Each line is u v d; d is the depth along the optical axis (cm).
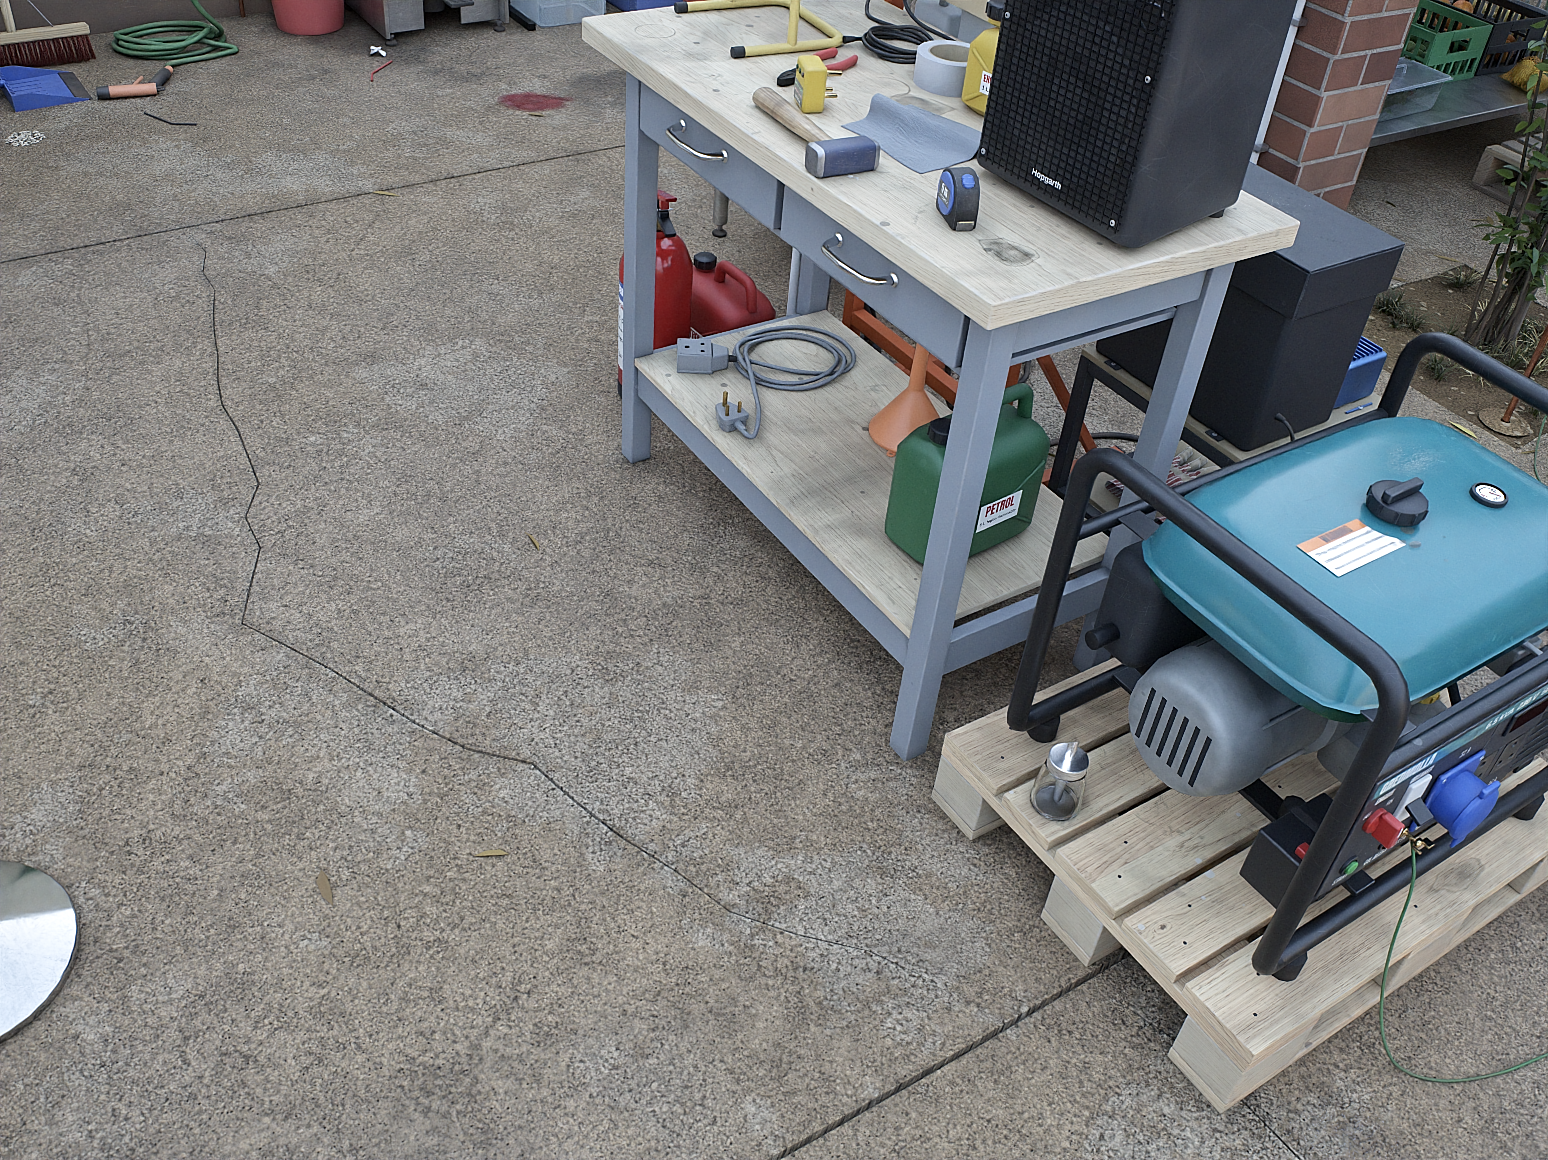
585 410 289.4
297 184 360.9
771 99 195.1
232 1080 169.5
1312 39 306.1
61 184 351.7
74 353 291.5
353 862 196.5
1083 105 166.5
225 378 288.4
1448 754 158.3
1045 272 166.2
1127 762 203.7
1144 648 185.5
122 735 211.1
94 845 194.9
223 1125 164.9
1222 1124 175.4
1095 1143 172.2
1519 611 164.2
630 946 189.5
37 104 386.6
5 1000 171.9
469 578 245.7
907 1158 168.9
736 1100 173.2
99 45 427.3
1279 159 323.6
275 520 253.8
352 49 438.3
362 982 181.7
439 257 335.7
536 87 424.4
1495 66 434.6
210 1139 163.4
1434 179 427.0
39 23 423.6
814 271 272.6
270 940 185.5
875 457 241.2
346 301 316.3
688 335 286.4
